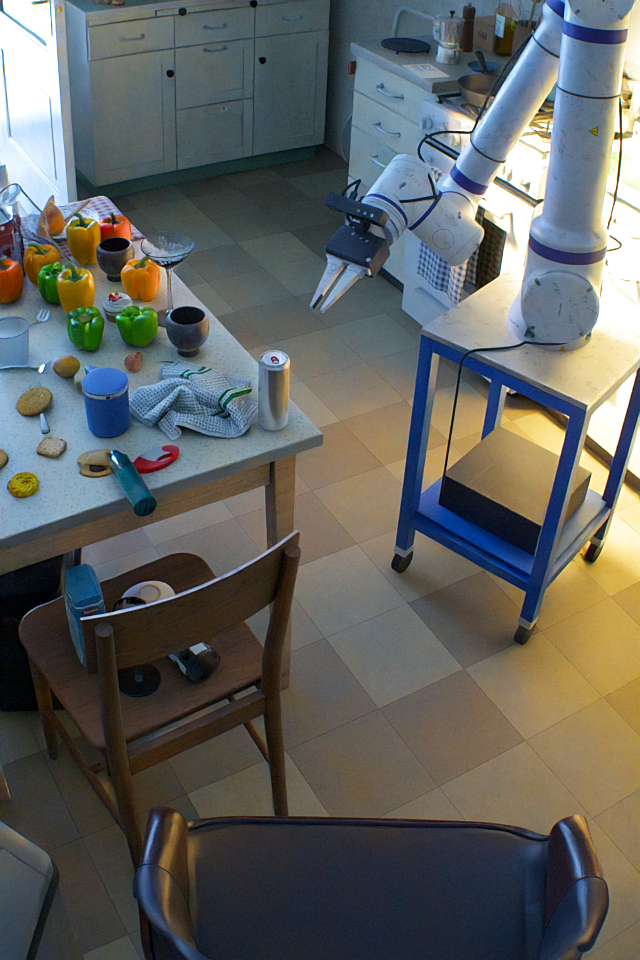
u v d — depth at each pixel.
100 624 1.403
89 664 1.475
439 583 2.663
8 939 1.178
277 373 1.801
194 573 2.009
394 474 3.006
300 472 2.993
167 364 2.045
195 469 1.791
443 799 2.143
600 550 2.746
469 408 3.287
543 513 2.411
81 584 1.741
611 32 1.609
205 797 2.120
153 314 2.058
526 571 2.398
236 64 4.330
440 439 3.150
